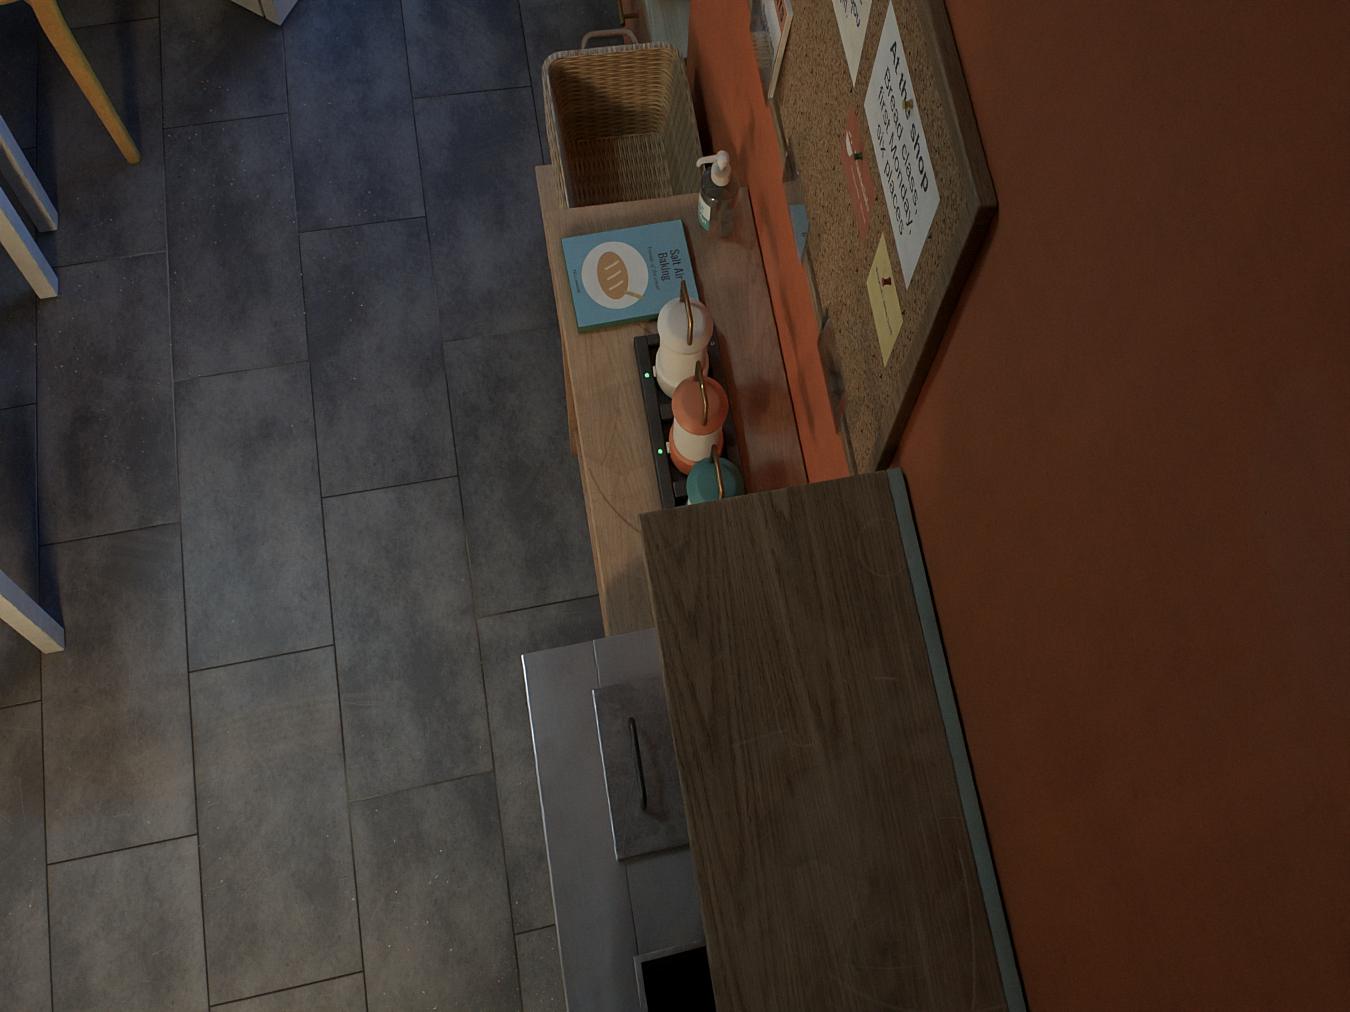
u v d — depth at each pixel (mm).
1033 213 1048
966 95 1146
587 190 2605
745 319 2120
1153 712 958
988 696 1325
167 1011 2417
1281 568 766
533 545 2808
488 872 2582
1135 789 1008
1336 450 698
